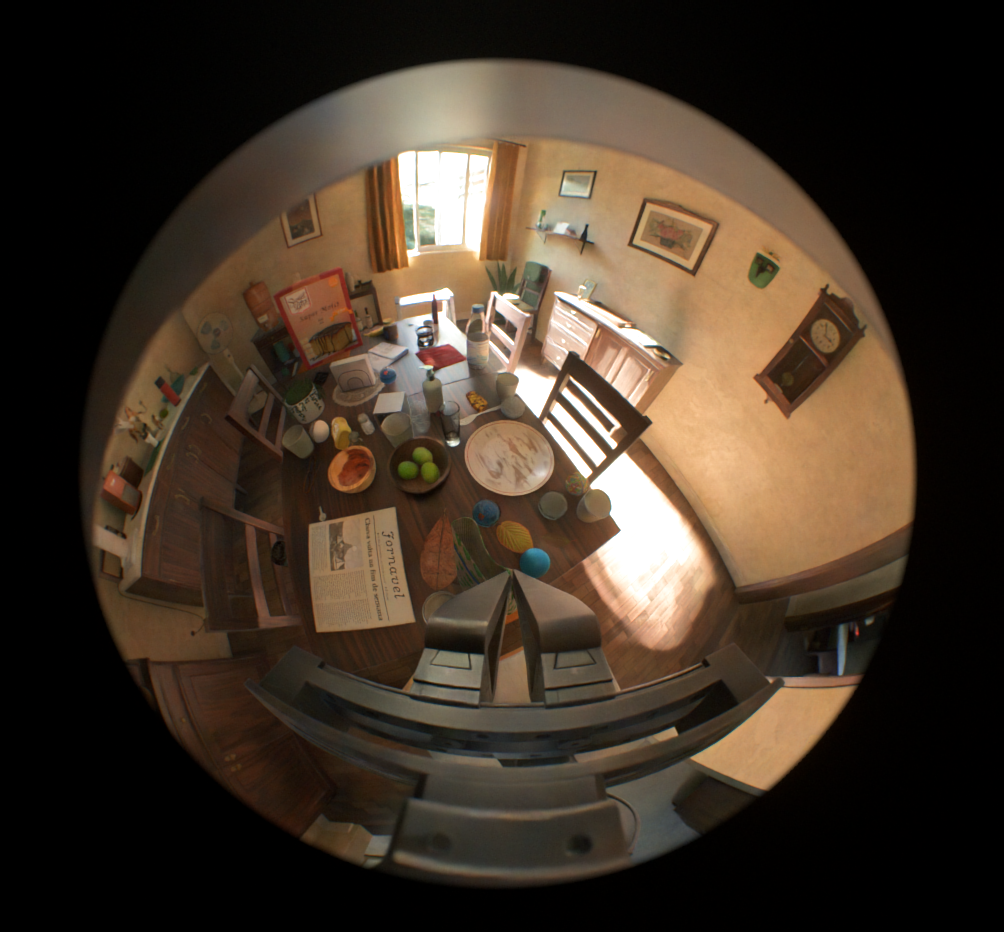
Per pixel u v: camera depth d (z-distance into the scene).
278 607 0.860
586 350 1.570
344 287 0.631
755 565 0.992
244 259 0.615
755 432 0.867
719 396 1.035
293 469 0.555
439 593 0.383
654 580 1.207
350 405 0.700
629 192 0.645
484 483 0.583
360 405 0.705
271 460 1.340
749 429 0.903
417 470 0.559
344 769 0.388
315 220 0.779
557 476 0.637
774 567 0.823
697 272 0.728
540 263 1.798
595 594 1.156
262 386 0.699
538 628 0.057
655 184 0.465
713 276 0.656
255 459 1.320
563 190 0.979
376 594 0.427
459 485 0.593
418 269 1.785
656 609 1.108
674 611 1.096
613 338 1.322
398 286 1.852
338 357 0.852
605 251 1.174
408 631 0.403
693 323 0.965
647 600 1.139
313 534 0.467
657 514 1.457
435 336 0.971
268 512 1.139
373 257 1.399
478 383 0.804
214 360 1.056
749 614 1.022
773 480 0.808
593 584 1.186
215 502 0.344
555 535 0.549
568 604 0.069
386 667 0.844
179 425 0.507
